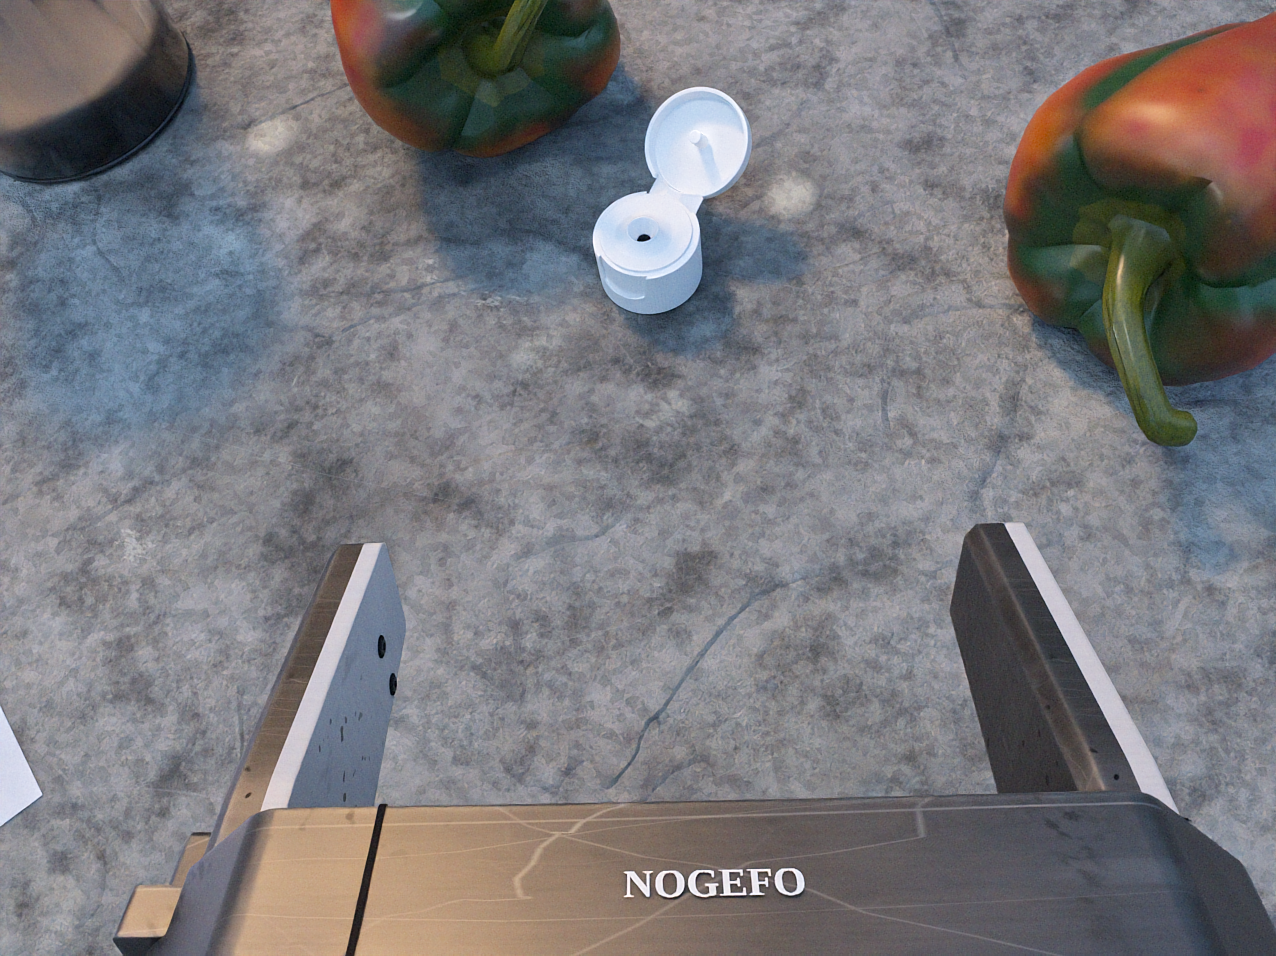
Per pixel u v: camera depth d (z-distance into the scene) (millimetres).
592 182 301
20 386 295
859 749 228
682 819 103
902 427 257
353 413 278
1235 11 299
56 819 242
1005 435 253
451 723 240
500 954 93
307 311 294
